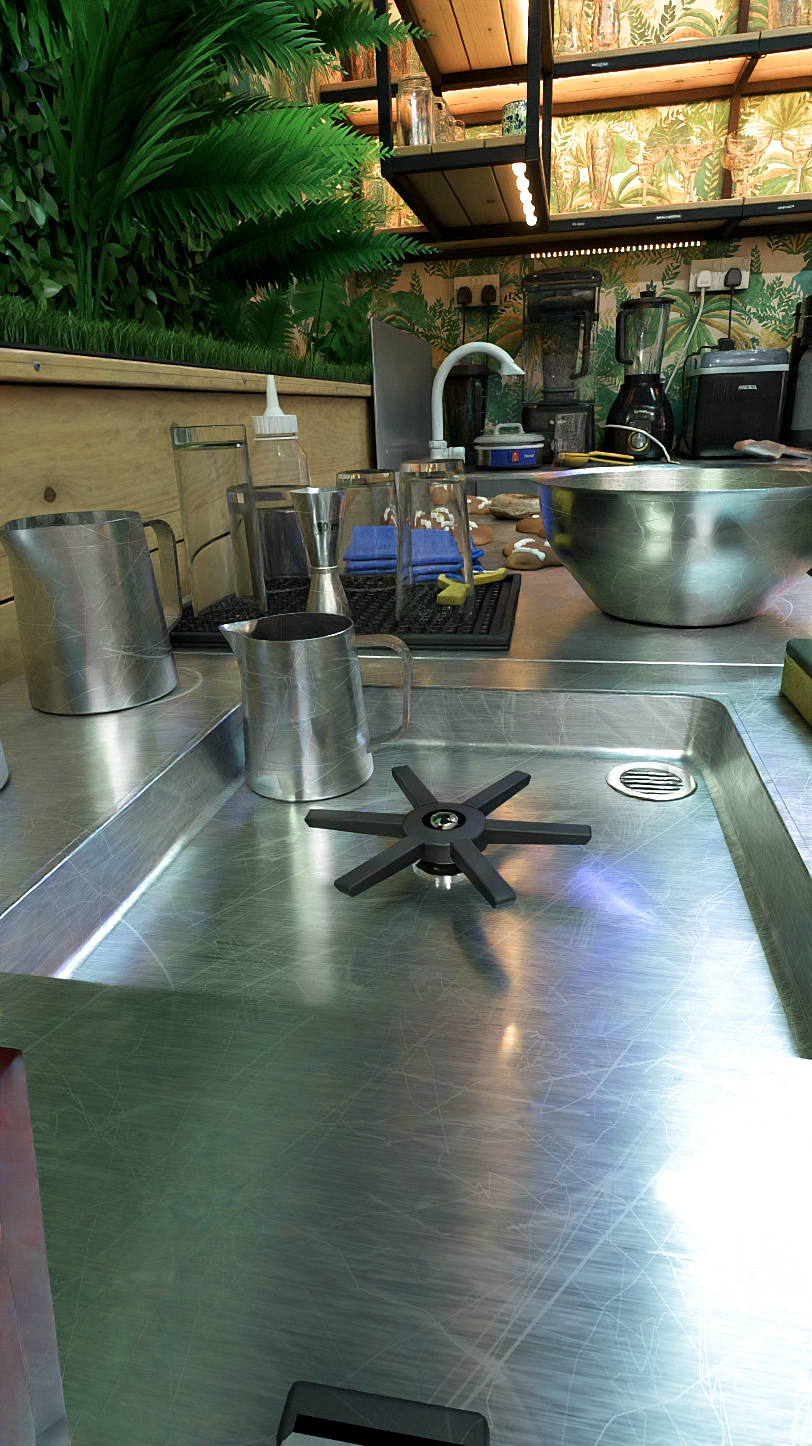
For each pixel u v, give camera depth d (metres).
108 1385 0.145
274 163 1.058
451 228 2.221
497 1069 0.211
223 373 0.887
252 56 0.847
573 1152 0.186
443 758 0.498
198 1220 0.174
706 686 0.487
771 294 2.435
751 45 1.974
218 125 0.876
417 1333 0.151
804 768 0.375
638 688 0.488
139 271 1.329
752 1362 0.144
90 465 0.670
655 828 0.406
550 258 2.510
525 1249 0.165
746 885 0.354
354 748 0.453
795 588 0.728
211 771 0.450
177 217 1.019
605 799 0.438
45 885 0.311
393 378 1.677
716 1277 0.159
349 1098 0.204
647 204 2.410
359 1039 0.223
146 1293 0.160
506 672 0.527
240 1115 0.200
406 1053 0.217
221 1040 0.224
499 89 2.212
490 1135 0.192
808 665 0.423
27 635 0.472
